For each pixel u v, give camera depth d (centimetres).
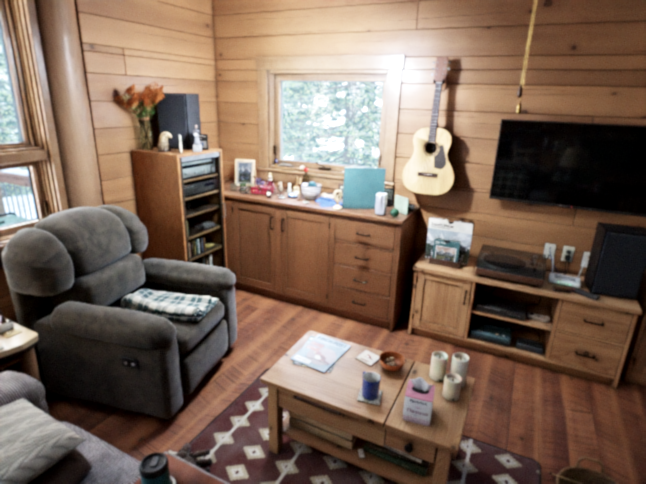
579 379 278.5
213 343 260.0
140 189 330.4
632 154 261.2
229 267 387.7
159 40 331.2
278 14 349.7
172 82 350.0
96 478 142.1
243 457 210.3
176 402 228.3
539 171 287.1
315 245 339.6
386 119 331.6
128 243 270.2
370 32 320.6
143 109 328.6
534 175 289.2
